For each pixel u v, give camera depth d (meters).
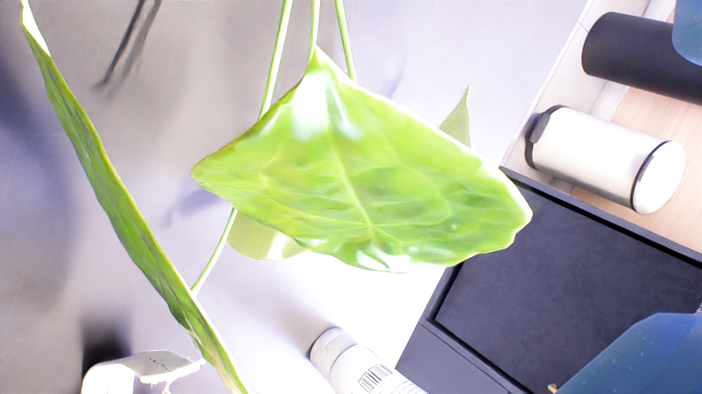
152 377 0.264
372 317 0.445
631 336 0.080
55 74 0.153
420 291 0.472
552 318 1.573
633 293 1.471
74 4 0.244
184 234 0.316
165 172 0.296
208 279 0.337
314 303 0.400
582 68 2.015
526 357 1.591
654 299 1.441
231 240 0.285
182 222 0.312
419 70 0.378
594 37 1.934
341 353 0.402
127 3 0.256
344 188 0.147
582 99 2.090
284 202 0.163
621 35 1.881
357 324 0.437
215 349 0.161
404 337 0.482
